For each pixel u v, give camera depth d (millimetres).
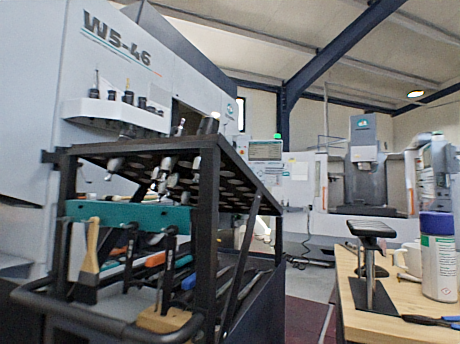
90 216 567
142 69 1568
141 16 1613
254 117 5778
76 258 969
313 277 2762
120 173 810
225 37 4541
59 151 1090
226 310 505
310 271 2959
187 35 4452
